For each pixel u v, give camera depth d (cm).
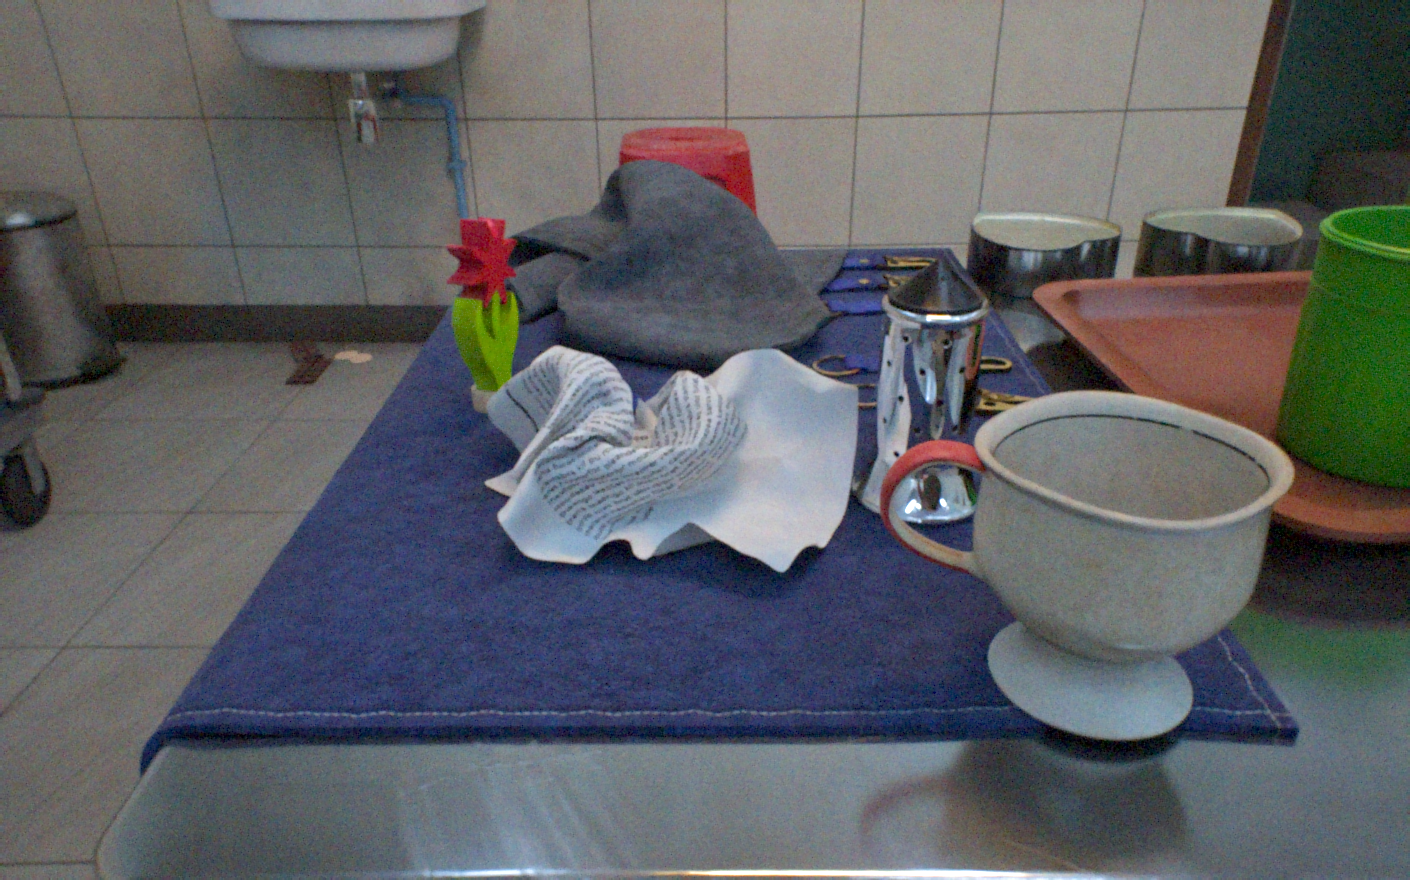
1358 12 361.7
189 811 30.5
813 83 242.9
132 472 210.9
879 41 238.7
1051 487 35.5
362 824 29.9
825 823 29.6
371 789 31.1
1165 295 64.6
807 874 28.1
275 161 253.8
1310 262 75.5
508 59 242.1
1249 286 64.8
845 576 39.9
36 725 145.5
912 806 30.2
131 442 223.0
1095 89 242.5
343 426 228.9
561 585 39.6
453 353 60.3
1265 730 32.6
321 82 245.4
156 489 204.5
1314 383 46.2
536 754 32.2
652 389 56.2
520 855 28.8
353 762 32.1
